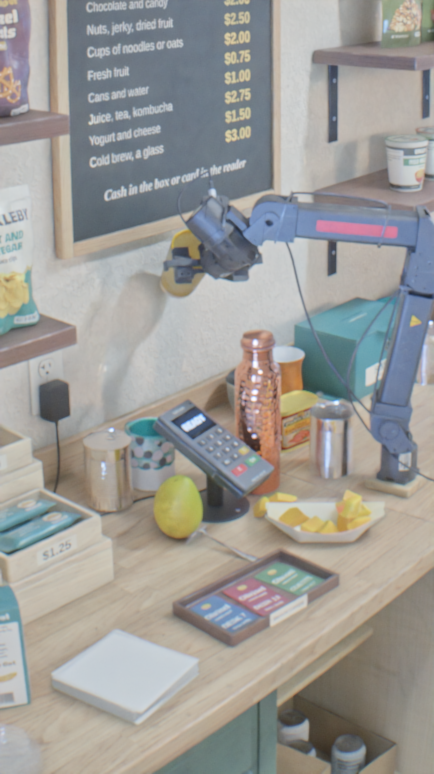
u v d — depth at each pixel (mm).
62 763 1006
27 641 1249
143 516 1602
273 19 2113
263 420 1665
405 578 1429
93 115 1775
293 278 2229
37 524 1364
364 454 1814
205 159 1986
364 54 2164
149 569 1444
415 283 1633
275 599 1353
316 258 2288
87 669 1165
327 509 1588
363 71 2395
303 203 1687
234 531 1556
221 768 1190
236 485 1562
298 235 1658
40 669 1188
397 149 2220
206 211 1665
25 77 1429
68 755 1021
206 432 1639
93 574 1382
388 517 1586
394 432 1650
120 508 1614
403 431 1660
